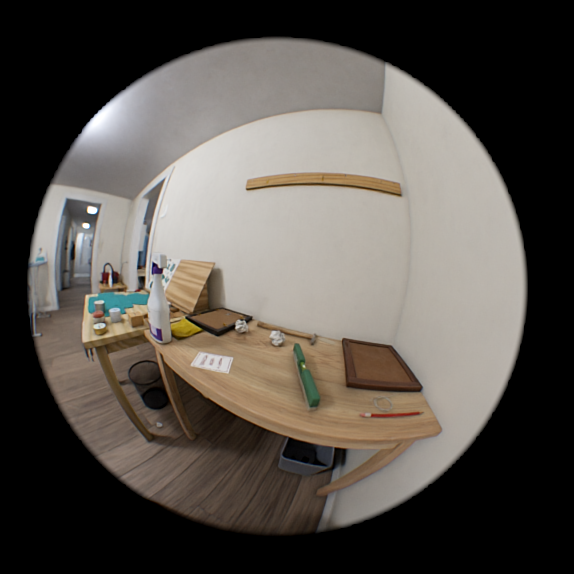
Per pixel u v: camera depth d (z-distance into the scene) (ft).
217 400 0.932
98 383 1.249
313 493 0.645
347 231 1.815
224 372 0.977
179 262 2.858
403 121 0.647
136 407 1.496
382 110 0.984
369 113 1.228
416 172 0.960
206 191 2.748
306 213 2.004
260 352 1.385
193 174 2.978
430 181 0.745
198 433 1.666
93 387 1.025
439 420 0.289
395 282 1.606
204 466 0.979
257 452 1.558
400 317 1.587
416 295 1.260
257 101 1.522
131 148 1.812
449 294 0.676
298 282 2.113
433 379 0.595
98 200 3.297
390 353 1.367
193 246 2.908
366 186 1.581
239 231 2.434
